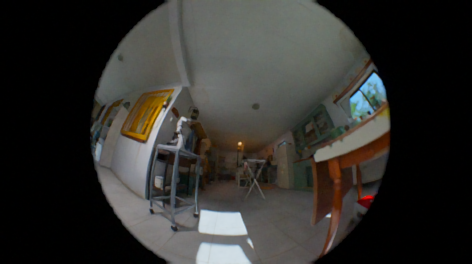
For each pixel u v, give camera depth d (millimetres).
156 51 624
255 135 3905
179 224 364
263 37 743
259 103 2105
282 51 899
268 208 992
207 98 1970
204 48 894
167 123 1144
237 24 573
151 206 336
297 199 1103
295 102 1923
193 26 496
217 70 1315
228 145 5446
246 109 2343
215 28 609
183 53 839
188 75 1266
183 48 772
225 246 244
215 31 655
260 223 595
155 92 1195
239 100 2043
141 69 765
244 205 1189
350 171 317
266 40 782
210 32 658
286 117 2555
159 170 895
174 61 968
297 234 269
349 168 331
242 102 2103
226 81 1553
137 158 637
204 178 2467
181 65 995
